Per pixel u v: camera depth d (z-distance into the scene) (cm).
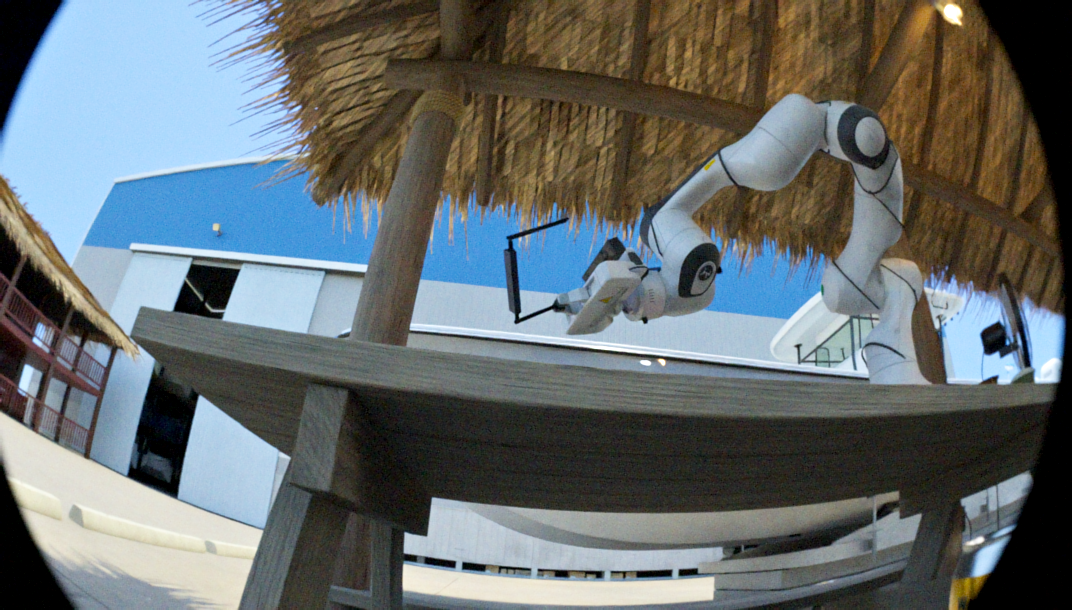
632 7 223.8
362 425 43.2
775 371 371.9
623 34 231.6
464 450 54.2
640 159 262.8
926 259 278.9
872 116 61.4
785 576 365.4
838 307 82.0
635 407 38.3
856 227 78.5
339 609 98.8
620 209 266.6
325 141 244.8
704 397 39.0
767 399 39.2
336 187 265.8
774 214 272.1
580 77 206.1
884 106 233.3
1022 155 216.5
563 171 267.0
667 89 207.2
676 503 85.7
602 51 236.2
